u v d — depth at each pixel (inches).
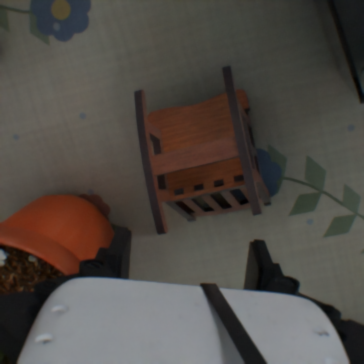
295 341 5.75
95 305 6.22
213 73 12.30
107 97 12.82
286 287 8.06
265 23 11.69
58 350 5.16
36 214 12.12
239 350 4.88
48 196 13.54
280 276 8.48
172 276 14.42
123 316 5.95
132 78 12.55
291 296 7.18
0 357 10.08
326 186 12.88
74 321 5.79
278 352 5.43
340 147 12.49
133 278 14.63
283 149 12.70
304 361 5.33
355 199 12.89
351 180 12.74
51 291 7.59
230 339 5.59
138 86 12.63
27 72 12.93
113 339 5.39
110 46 12.41
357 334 7.25
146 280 14.59
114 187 13.71
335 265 13.60
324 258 13.58
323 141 12.50
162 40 12.18
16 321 6.77
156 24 12.09
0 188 14.24
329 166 12.69
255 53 11.97
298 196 13.08
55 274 10.61
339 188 12.85
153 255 14.26
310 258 13.64
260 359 4.68
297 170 12.84
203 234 13.82
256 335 5.76
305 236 13.44
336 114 12.22
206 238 13.85
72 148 13.49
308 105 12.24
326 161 12.66
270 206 13.28
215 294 6.79
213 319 6.05
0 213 14.53
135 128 13.04
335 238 13.33
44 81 12.94
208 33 11.97
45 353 5.11
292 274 13.88
